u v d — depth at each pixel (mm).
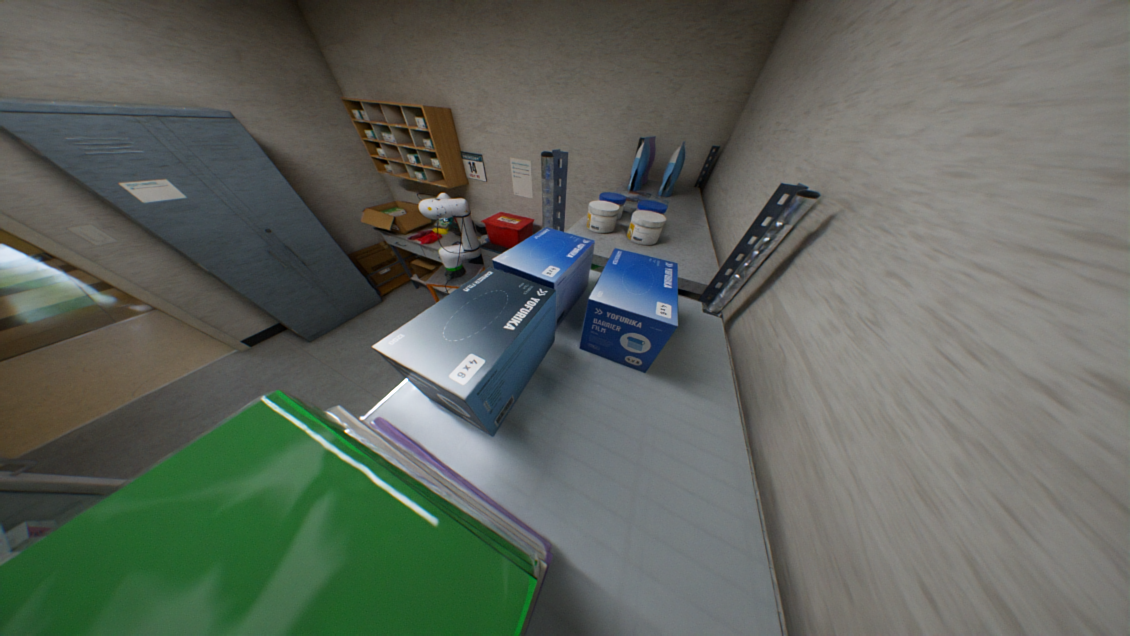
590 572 173
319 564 90
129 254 1384
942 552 127
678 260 557
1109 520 92
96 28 1131
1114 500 93
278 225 1647
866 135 285
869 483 167
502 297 248
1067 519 100
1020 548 107
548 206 437
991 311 140
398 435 199
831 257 272
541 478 215
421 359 180
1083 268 116
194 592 83
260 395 1677
